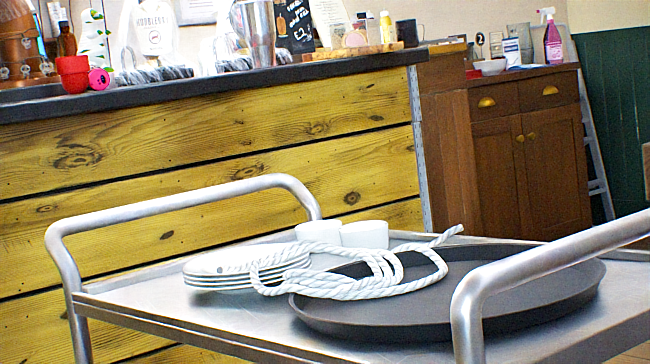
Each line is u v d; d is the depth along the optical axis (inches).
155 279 57.13
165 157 109.02
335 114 122.40
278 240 62.98
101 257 105.08
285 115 118.09
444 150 165.07
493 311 41.40
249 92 115.08
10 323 99.55
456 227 56.43
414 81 129.57
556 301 39.03
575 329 38.14
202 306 49.33
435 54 164.33
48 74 112.52
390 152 127.82
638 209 207.62
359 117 124.60
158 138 108.47
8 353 99.52
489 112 179.54
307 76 117.36
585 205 195.74
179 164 110.05
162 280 56.62
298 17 142.79
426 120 162.56
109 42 178.23
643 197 206.59
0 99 106.19
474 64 181.88
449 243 56.48
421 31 189.38
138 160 107.15
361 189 125.22
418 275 49.32
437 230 164.67
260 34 115.74
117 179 106.85
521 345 37.07
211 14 162.49
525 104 184.96
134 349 107.55
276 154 117.60
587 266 45.55
